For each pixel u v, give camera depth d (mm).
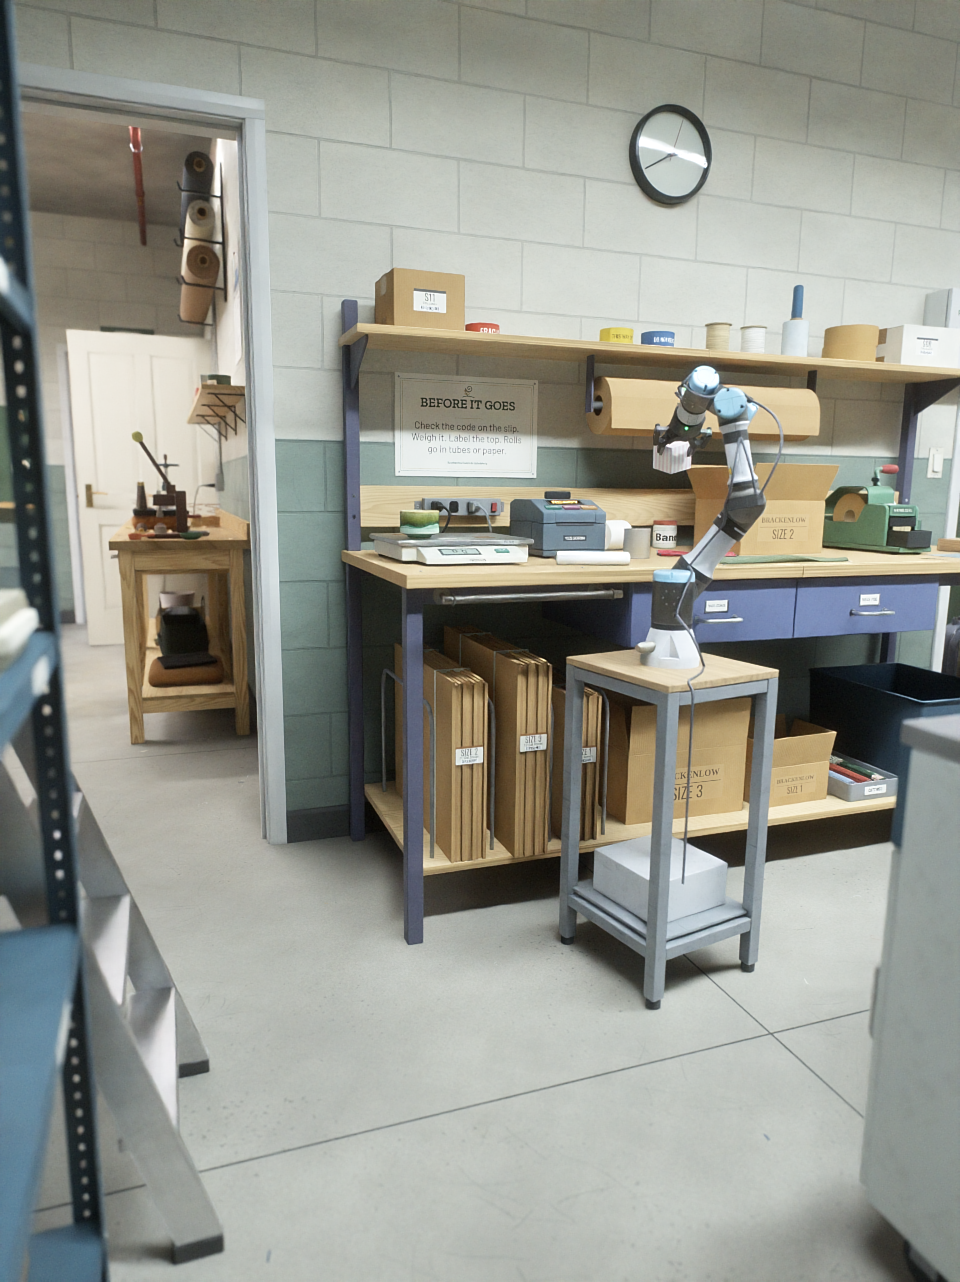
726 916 1953
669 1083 1629
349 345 2455
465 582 1952
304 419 2513
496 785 2294
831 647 3313
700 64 2738
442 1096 1587
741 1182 1398
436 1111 1548
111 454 5739
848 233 3027
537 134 2601
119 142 4988
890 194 3058
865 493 2873
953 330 2922
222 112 2298
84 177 5567
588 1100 1581
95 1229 1129
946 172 3122
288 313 2449
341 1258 1252
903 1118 1156
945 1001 1082
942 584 2498
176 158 5223
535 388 2731
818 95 2897
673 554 2495
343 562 2622
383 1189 1375
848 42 2901
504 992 1916
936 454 3314
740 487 1834
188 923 2200
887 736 2765
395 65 2434
